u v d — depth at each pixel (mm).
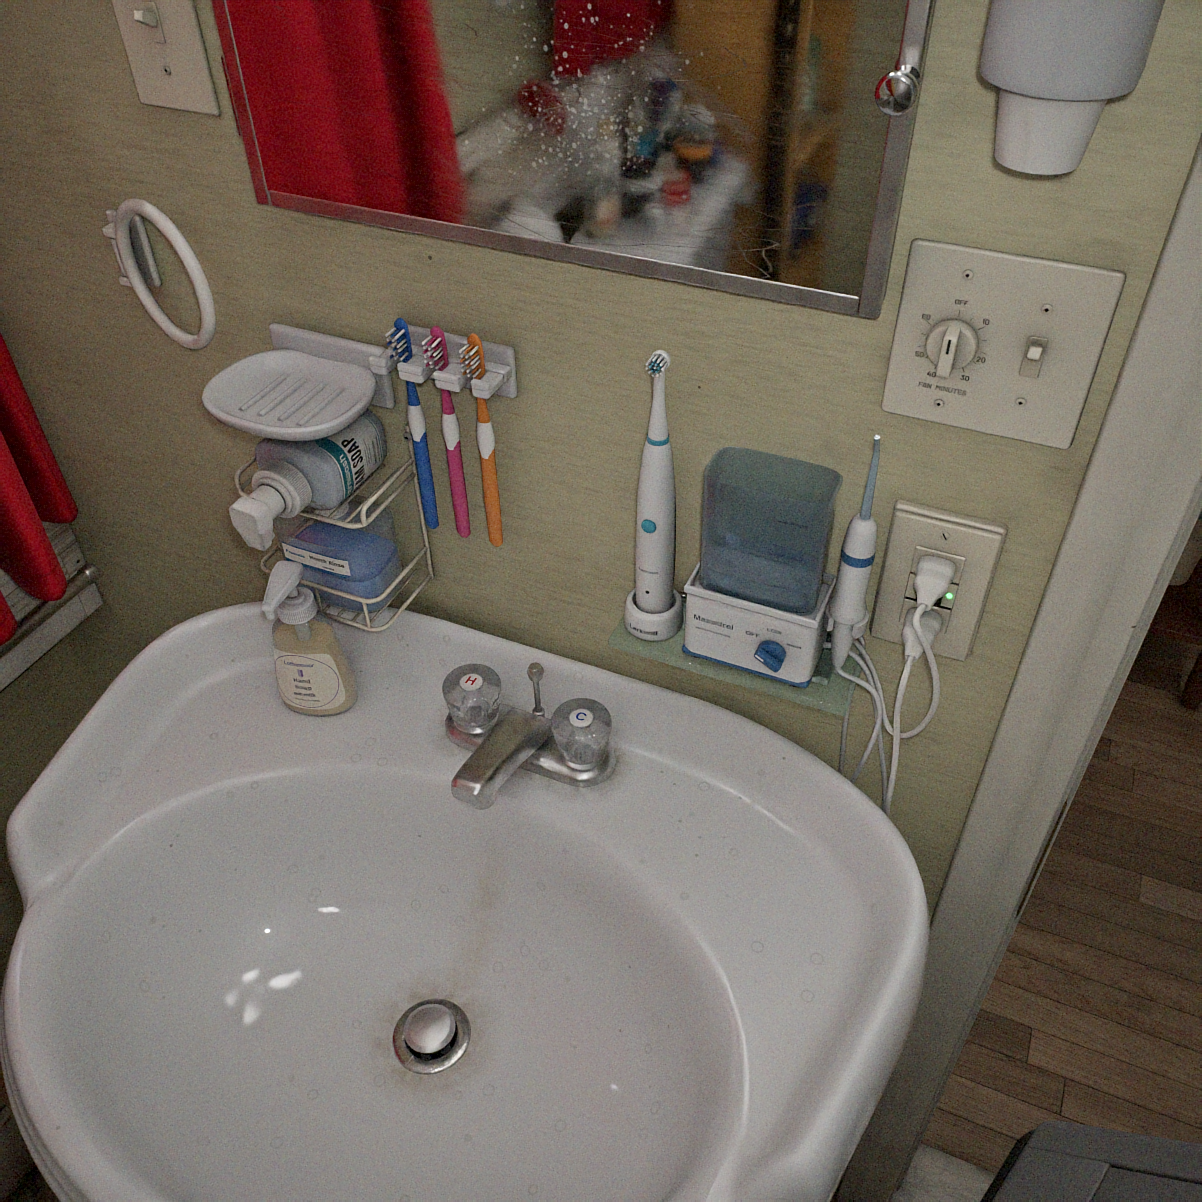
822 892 826
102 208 862
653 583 803
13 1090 730
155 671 958
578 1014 898
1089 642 725
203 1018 897
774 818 877
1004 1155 1481
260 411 809
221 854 930
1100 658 730
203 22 718
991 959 983
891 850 796
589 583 904
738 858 849
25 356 1022
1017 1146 894
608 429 794
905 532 727
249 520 799
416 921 962
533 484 859
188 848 911
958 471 700
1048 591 709
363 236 775
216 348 909
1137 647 771
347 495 856
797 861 847
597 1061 872
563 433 814
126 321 934
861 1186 1363
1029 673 756
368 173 709
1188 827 1881
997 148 519
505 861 925
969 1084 1554
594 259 680
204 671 992
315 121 701
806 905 818
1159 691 2120
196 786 907
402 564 988
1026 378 637
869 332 665
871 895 809
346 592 917
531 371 790
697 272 657
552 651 979
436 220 710
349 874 965
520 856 913
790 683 790
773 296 647
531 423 821
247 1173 808
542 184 663
